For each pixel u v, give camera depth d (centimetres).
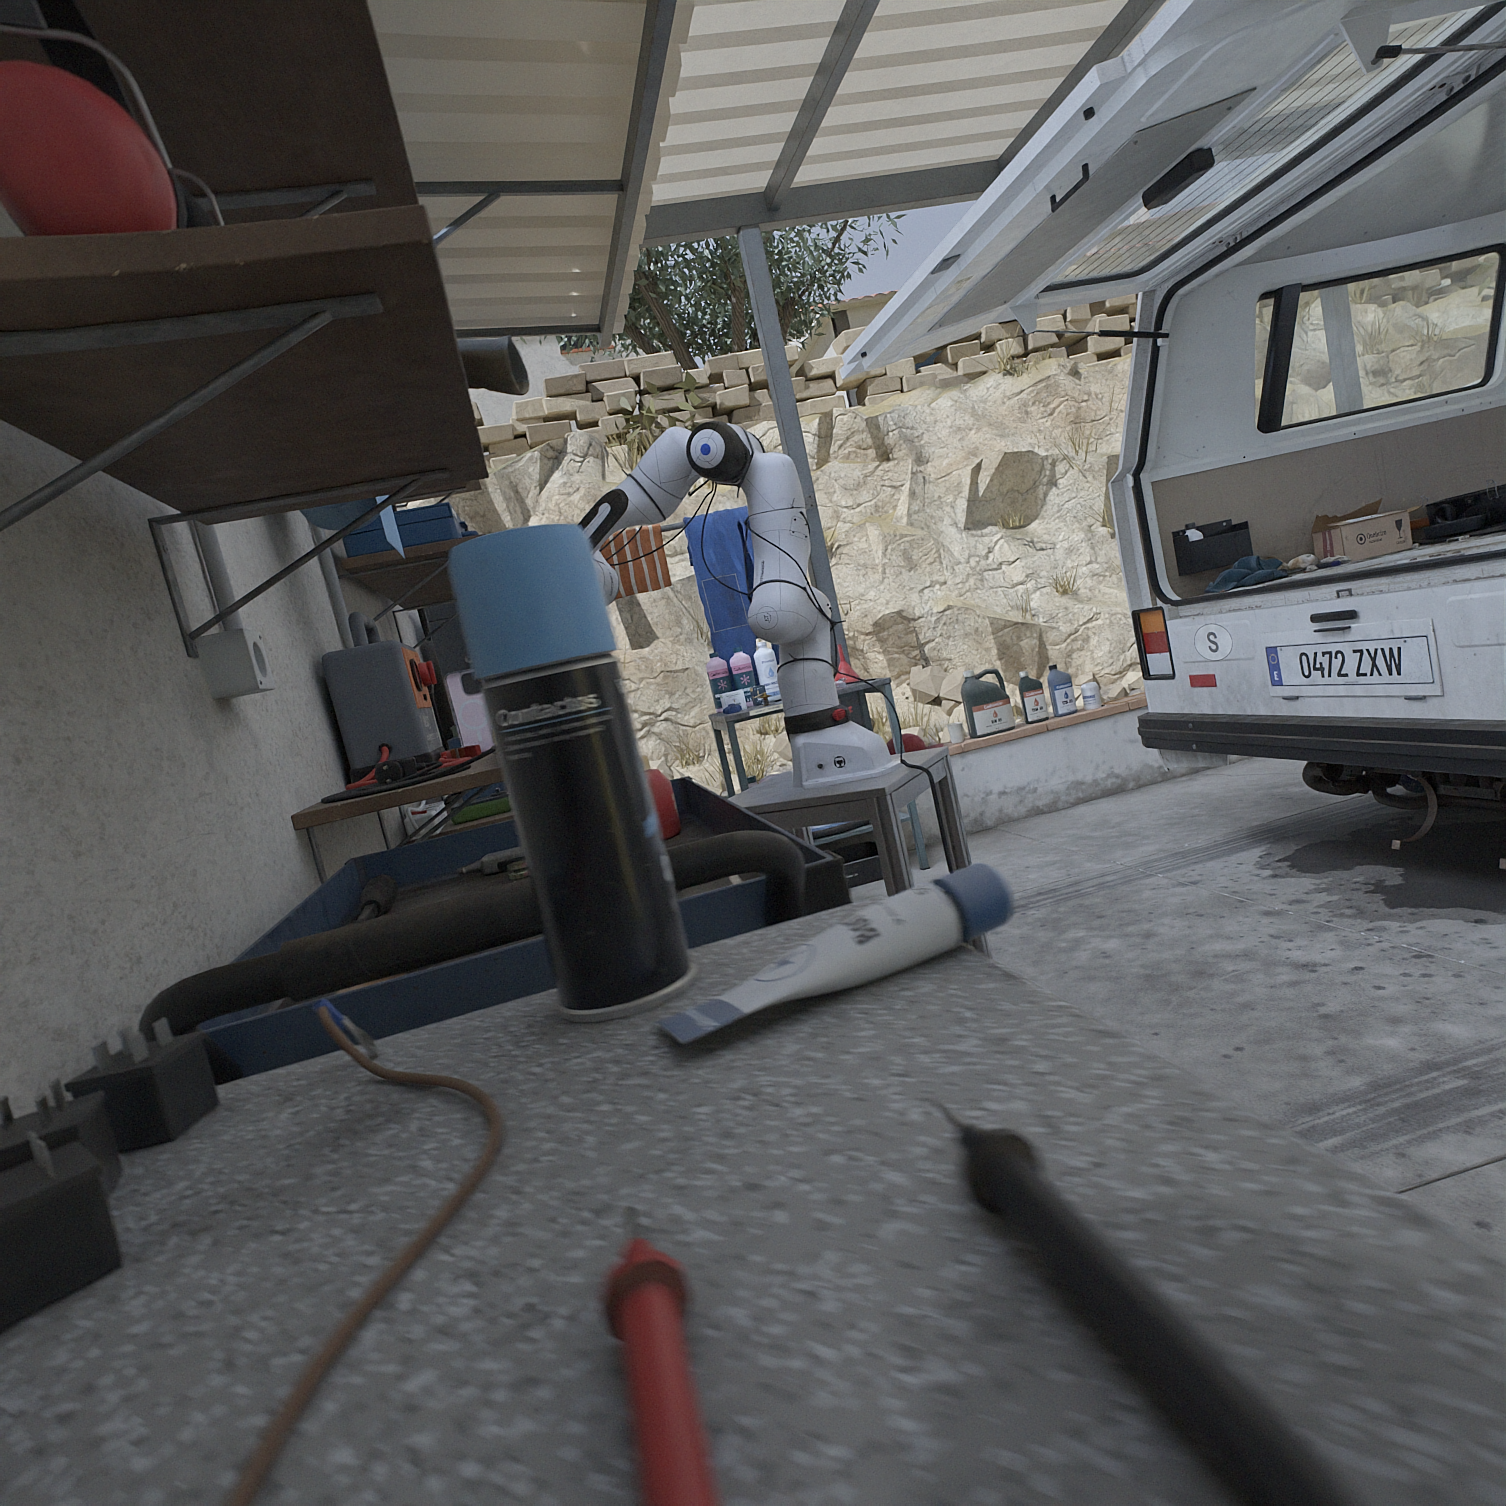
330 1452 17.5
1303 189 256.0
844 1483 14.4
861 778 190.7
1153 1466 13.6
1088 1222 17.3
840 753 193.4
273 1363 20.3
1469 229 337.6
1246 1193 18.7
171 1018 51.4
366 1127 31.2
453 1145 28.4
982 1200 19.5
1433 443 353.0
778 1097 26.7
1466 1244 16.5
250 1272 24.0
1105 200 220.0
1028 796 455.1
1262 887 300.0
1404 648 239.3
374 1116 31.9
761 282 416.5
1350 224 318.7
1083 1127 22.1
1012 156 423.7
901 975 33.6
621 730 35.9
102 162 55.6
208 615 114.5
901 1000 31.4
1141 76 163.1
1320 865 308.3
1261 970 243.1
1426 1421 13.7
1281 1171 19.1
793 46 321.4
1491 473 358.7
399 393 81.1
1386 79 230.5
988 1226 19.4
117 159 55.9
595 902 35.2
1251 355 330.2
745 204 413.3
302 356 69.3
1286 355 334.5
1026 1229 17.7
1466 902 257.4
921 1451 14.6
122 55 83.2
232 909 98.7
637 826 35.9
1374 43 181.0
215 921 93.6
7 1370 22.9
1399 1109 175.9
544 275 358.5
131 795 82.4
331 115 93.7
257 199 104.0
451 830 201.9
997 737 448.9
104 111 56.1
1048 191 198.7
